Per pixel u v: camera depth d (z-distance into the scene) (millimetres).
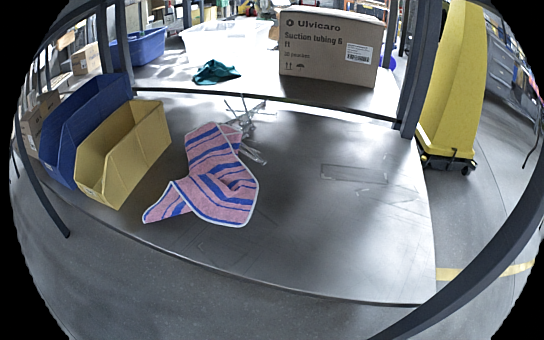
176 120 762
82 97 652
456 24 681
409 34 2312
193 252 436
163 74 1080
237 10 4233
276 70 1069
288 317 615
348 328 583
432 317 274
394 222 493
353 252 444
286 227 486
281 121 757
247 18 3874
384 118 823
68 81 1299
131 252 729
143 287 642
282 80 986
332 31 859
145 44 1149
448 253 738
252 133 709
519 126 1656
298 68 995
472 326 485
